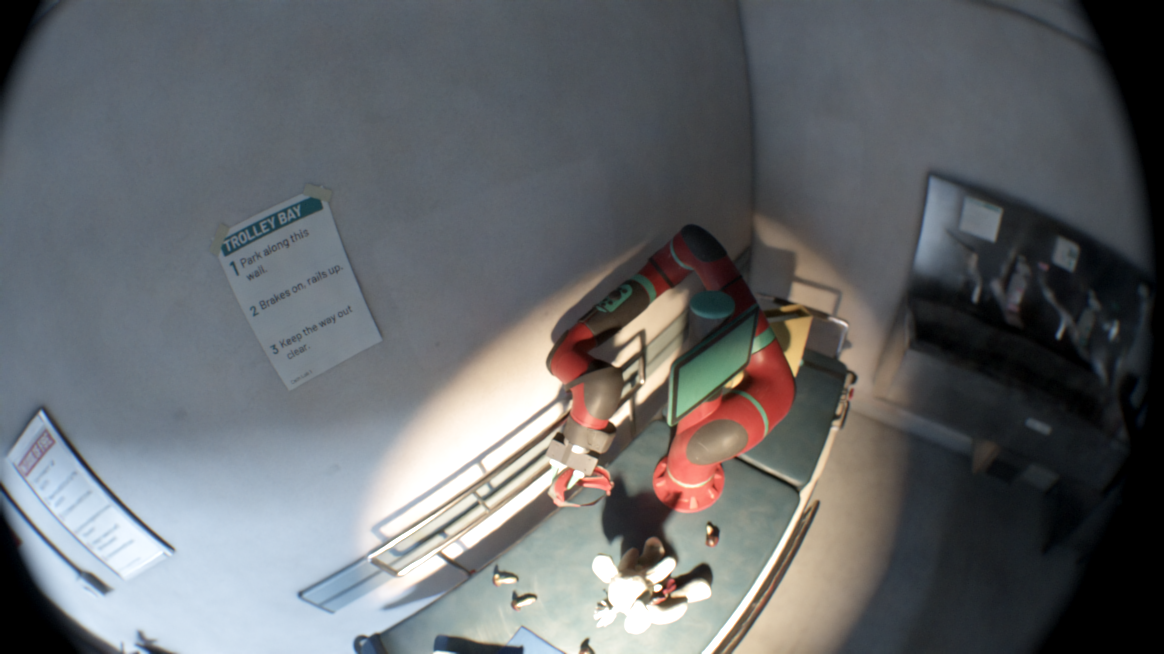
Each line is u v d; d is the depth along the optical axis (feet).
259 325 1.369
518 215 2.356
